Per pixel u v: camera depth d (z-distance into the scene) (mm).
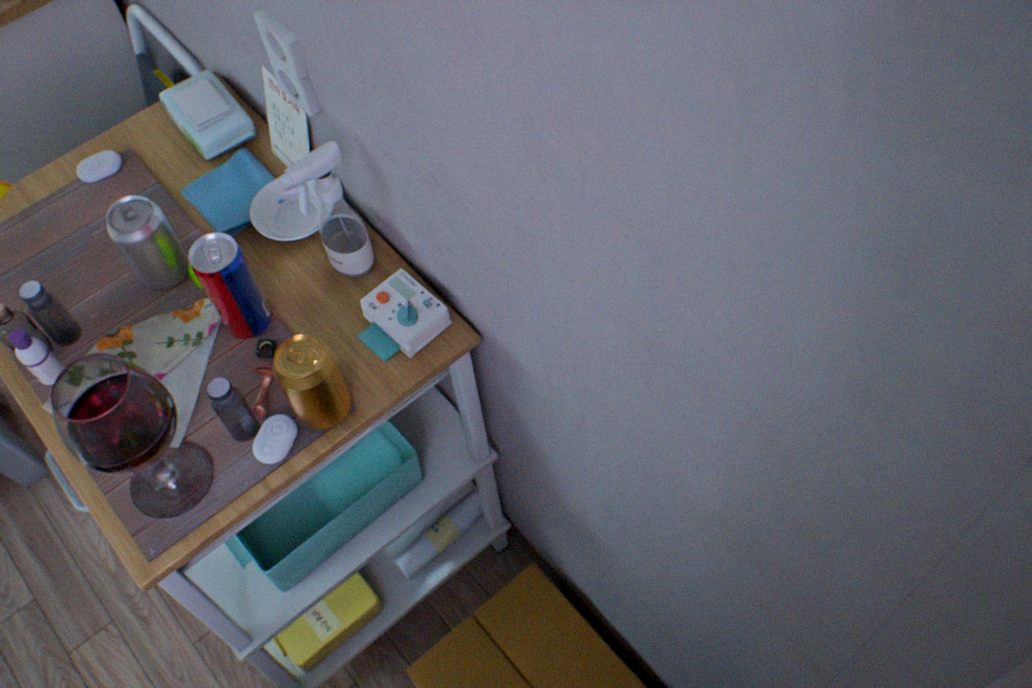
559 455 1259
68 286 1260
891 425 621
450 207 1025
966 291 496
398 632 1745
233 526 1095
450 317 1211
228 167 1349
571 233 827
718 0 512
